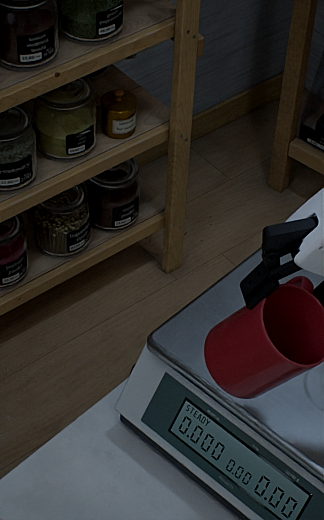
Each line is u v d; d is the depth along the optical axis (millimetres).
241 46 2866
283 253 977
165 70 2720
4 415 2301
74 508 1206
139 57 2628
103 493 1221
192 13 2102
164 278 2596
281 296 1023
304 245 938
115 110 2222
